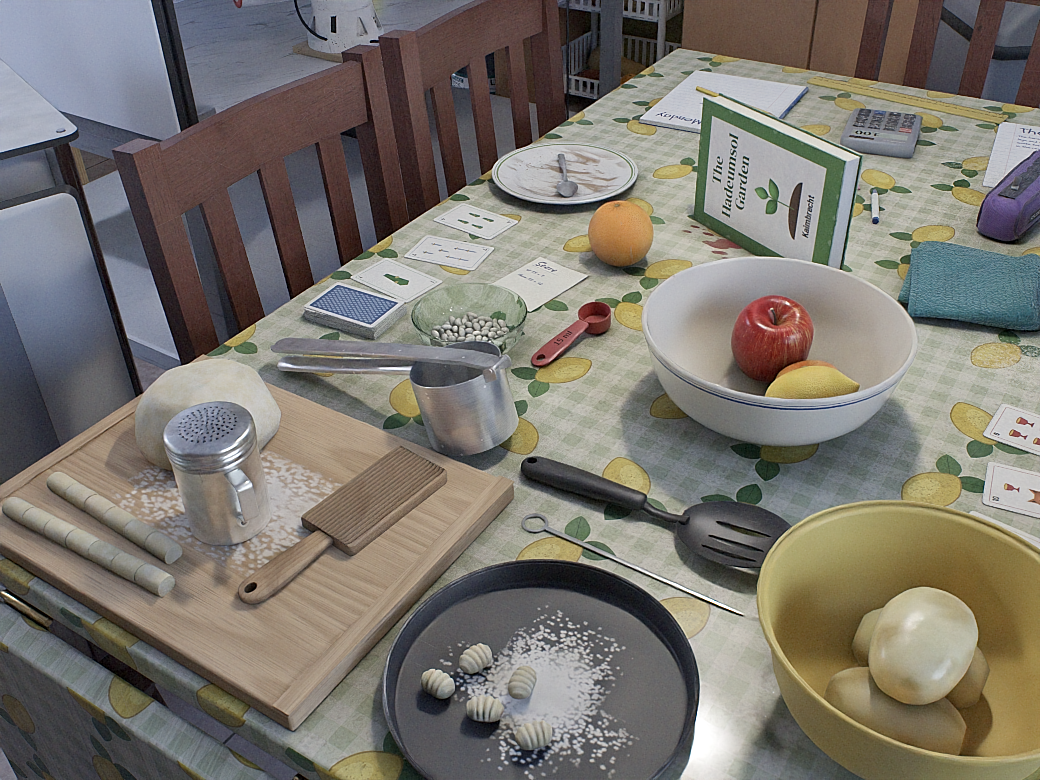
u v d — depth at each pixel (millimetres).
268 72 1941
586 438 962
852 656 739
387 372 965
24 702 880
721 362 1025
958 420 969
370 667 754
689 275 1013
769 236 1199
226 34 2137
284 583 792
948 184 1376
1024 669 695
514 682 719
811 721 631
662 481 910
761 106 1599
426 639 772
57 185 1325
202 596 790
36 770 983
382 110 1401
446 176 1588
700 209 1292
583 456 941
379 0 2310
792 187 1140
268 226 2484
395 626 784
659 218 1318
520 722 711
